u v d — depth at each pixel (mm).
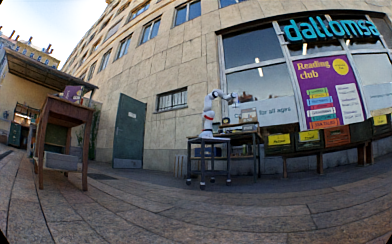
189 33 4858
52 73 3274
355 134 1380
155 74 5132
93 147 6020
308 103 2864
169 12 5960
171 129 4199
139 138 4527
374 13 1685
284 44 3342
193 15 5314
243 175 2997
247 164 3015
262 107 3392
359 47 2833
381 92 1801
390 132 1010
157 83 4953
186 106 4091
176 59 4805
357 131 1368
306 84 2959
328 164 2181
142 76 5501
